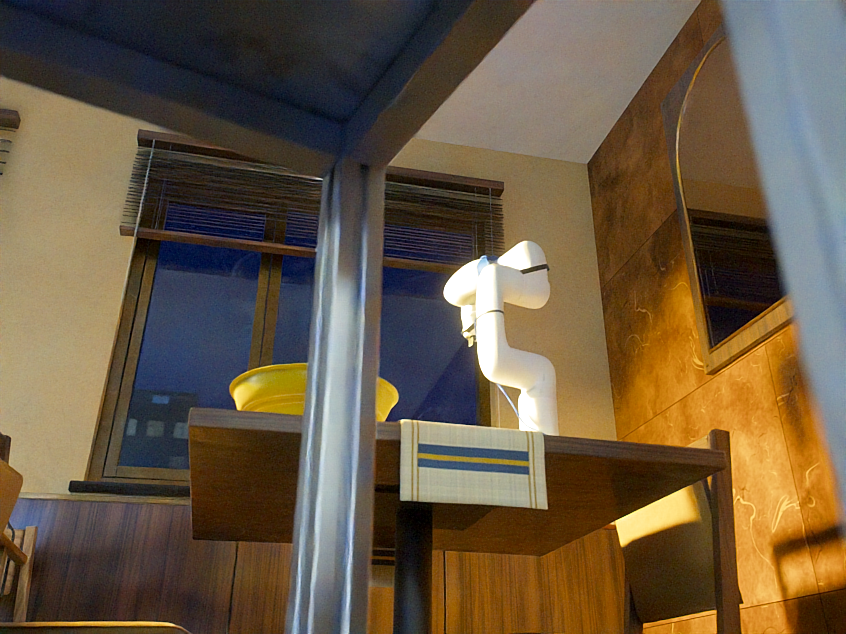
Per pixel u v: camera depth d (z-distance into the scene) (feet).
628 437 9.429
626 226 10.104
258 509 5.675
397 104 1.998
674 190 8.884
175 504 8.216
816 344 0.796
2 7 1.879
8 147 9.651
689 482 4.951
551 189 11.226
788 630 6.509
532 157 11.411
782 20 0.967
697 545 5.490
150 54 2.034
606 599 8.768
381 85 2.071
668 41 9.501
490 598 8.496
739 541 7.219
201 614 7.827
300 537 1.797
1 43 1.841
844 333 0.774
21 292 8.897
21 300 8.857
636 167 10.024
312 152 2.170
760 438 7.083
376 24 1.938
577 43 9.531
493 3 1.715
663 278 9.045
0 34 1.849
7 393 8.391
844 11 0.873
